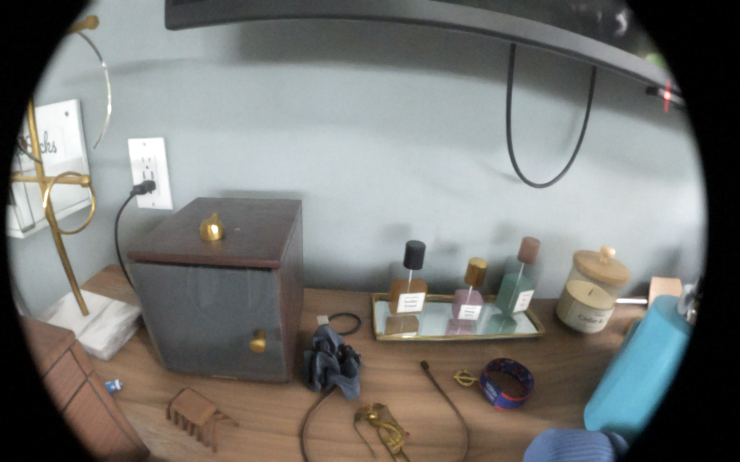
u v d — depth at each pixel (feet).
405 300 1.170
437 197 1.344
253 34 1.085
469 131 1.221
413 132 1.234
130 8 1.008
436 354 1.079
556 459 0.501
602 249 1.095
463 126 1.214
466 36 1.064
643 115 1.117
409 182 1.321
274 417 0.792
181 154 1.295
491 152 1.251
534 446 0.585
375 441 0.745
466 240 1.424
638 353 0.600
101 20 1.018
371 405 0.845
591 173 1.258
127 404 0.726
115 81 1.147
